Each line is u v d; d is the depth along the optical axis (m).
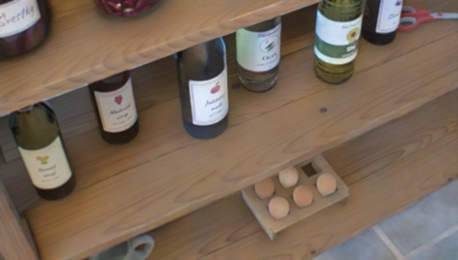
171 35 0.758
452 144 1.570
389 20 1.221
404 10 1.352
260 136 1.086
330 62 1.142
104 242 0.923
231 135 1.086
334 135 1.091
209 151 1.059
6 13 0.668
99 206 0.969
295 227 1.385
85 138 1.071
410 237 1.503
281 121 1.113
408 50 1.259
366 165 1.518
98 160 1.037
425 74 1.209
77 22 0.773
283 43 1.267
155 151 1.056
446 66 1.227
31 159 0.895
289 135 1.089
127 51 0.735
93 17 0.781
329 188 1.383
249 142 1.076
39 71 0.707
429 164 1.522
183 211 0.980
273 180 1.422
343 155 1.540
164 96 1.151
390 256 1.464
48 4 0.799
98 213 0.959
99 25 0.770
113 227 0.942
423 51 1.258
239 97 1.154
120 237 0.936
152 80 1.181
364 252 1.472
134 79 1.182
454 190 1.609
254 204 1.372
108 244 0.931
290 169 1.403
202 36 0.774
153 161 1.040
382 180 1.485
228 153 1.057
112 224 0.945
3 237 0.800
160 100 1.143
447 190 1.609
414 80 1.196
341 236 1.369
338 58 1.132
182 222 1.387
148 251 1.253
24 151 0.885
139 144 1.066
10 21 0.677
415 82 1.192
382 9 1.202
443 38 1.289
